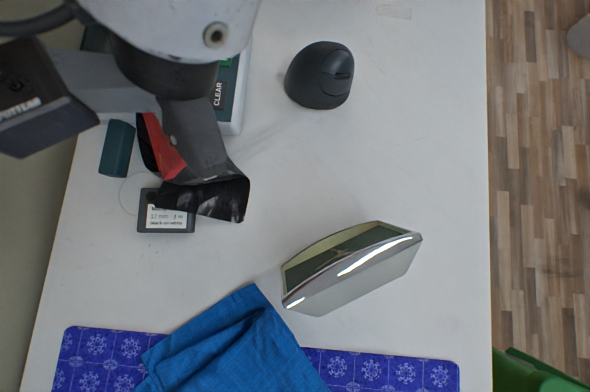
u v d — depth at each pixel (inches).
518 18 55.35
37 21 4.01
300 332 12.16
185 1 3.47
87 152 13.35
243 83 12.83
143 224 12.10
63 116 4.57
